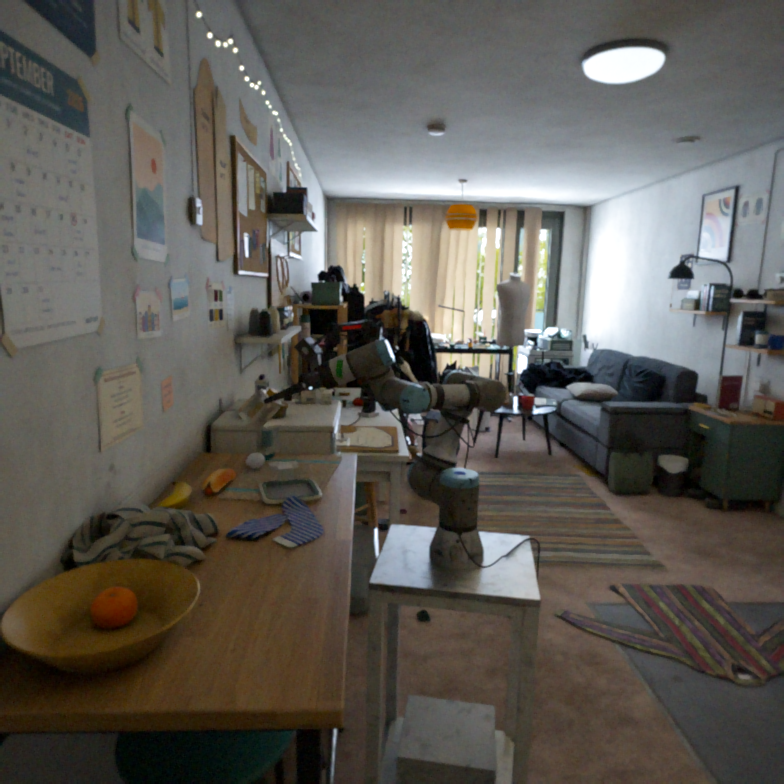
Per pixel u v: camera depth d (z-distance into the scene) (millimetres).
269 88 2873
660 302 5344
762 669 2203
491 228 7032
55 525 928
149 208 1306
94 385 1055
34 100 849
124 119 1167
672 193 5164
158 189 1360
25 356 839
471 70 2753
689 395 4344
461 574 1287
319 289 3740
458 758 1359
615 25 2252
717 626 2479
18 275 816
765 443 3691
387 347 1298
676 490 4040
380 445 2371
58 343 929
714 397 4499
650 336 5521
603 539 3329
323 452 1818
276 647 820
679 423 4160
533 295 7167
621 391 4914
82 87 990
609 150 4258
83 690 726
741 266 4200
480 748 1390
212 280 1858
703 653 2292
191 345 1643
